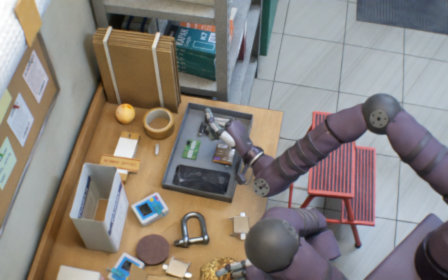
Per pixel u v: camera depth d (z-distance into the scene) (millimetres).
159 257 1637
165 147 1853
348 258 2542
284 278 1064
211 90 1959
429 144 1334
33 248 1593
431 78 3079
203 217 1706
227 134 1615
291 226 1087
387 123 1348
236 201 1751
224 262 1615
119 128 1892
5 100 1274
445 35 3249
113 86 1861
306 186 2736
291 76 3084
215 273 1451
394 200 2691
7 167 1338
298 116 2947
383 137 2878
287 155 1484
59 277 1565
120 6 1703
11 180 1372
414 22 3296
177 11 1687
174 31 1923
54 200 1704
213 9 1690
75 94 1740
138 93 1868
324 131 1424
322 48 3187
